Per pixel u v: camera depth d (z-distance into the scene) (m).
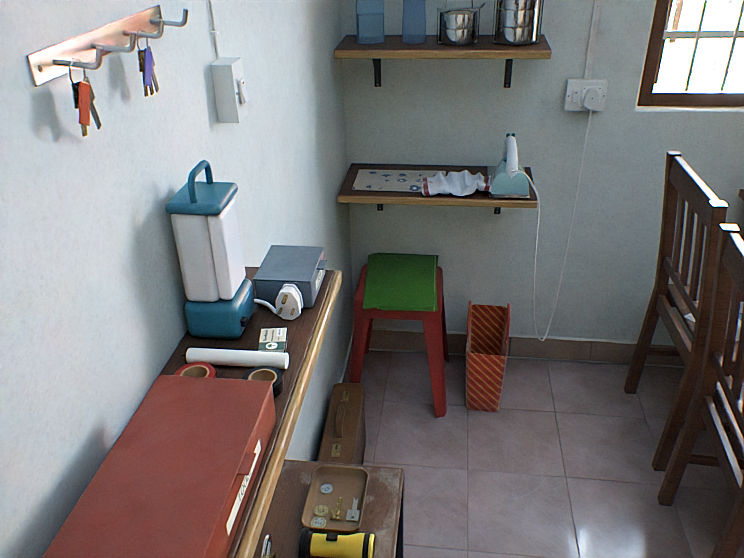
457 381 2.587
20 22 0.604
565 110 2.179
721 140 2.203
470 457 2.244
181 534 0.613
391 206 2.457
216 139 1.095
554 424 2.373
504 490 2.120
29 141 0.622
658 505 2.061
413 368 2.662
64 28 0.670
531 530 1.989
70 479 0.714
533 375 2.609
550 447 2.277
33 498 0.653
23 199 0.617
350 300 2.616
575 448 2.271
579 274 2.503
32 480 0.650
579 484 2.136
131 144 0.813
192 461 0.691
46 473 0.671
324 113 1.960
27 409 0.636
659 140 2.226
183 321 0.991
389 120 2.299
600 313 2.574
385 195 2.133
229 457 0.694
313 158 1.836
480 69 2.180
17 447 0.625
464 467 2.206
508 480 2.155
